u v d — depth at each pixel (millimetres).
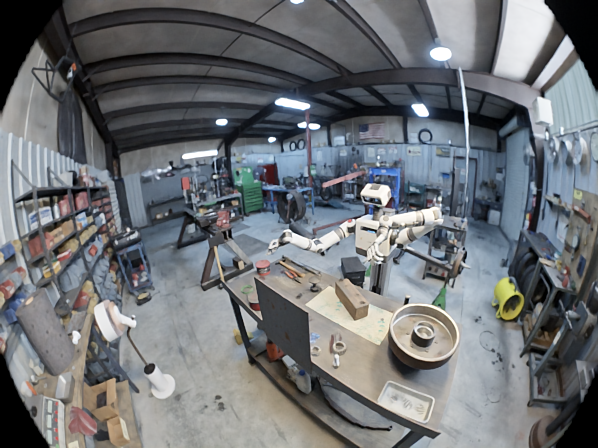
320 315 1019
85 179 1518
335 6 1442
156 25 1236
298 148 10943
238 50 2793
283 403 1204
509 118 2782
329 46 2809
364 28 1891
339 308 1055
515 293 1220
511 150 3011
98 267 1692
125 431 480
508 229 3319
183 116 5395
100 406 507
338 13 1756
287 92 5525
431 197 6500
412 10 1271
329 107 7160
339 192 9594
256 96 5566
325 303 1108
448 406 865
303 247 1310
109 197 2855
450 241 2444
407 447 429
